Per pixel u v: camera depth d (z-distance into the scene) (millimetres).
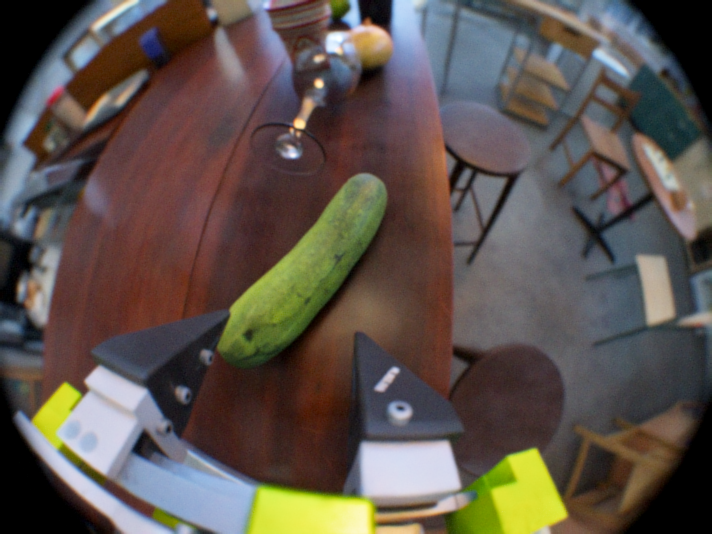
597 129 1009
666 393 774
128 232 219
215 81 304
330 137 230
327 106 247
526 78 1458
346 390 160
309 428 152
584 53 784
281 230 201
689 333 861
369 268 186
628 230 1240
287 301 138
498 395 404
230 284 189
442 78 1785
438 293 177
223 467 137
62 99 308
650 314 650
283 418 155
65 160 350
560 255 1233
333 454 145
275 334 136
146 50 325
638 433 591
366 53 226
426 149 218
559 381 391
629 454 448
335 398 159
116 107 314
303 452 146
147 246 209
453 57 1943
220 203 215
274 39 341
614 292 1118
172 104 301
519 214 1333
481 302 1194
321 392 160
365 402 58
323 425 153
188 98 298
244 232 203
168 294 190
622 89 714
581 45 747
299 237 197
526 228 1302
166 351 58
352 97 250
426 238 190
